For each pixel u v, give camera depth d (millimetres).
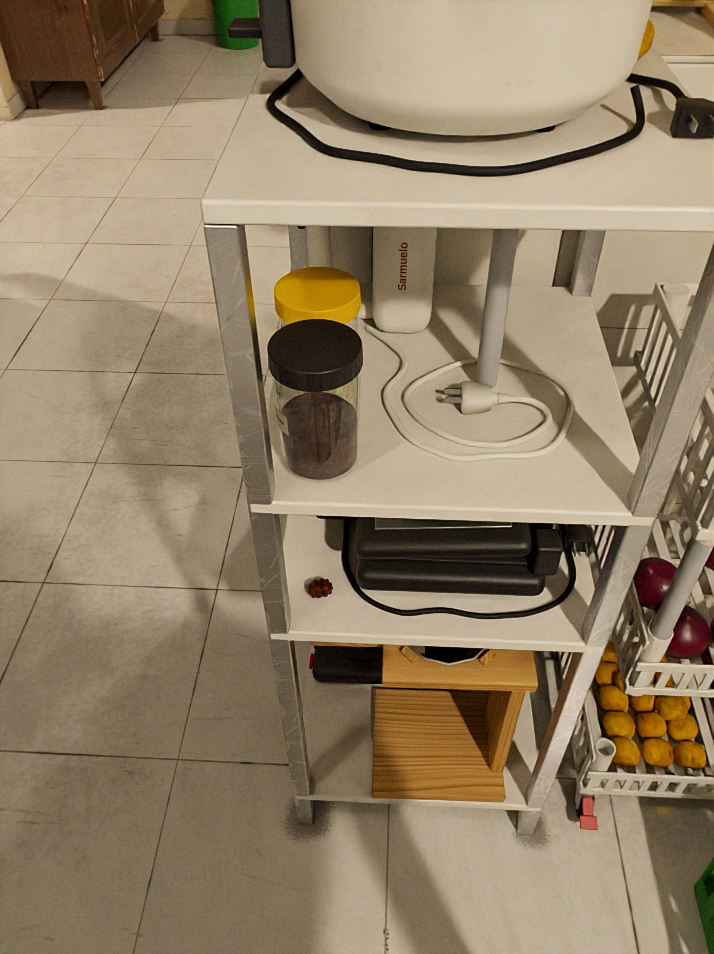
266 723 1230
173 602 1402
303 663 1308
